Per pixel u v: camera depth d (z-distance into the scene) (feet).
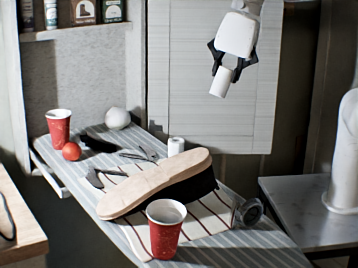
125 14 5.390
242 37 3.945
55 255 6.033
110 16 5.176
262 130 5.555
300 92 7.472
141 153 4.758
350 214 3.944
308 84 7.514
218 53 4.087
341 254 3.620
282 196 4.245
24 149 4.886
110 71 5.560
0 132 5.118
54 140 4.741
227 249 3.324
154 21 5.035
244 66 4.021
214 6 5.008
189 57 5.208
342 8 6.166
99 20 5.271
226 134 5.567
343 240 3.607
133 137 5.121
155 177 3.711
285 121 7.502
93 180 4.180
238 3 3.830
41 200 5.669
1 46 4.815
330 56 6.525
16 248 3.237
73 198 5.903
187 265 3.152
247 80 5.331
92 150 4.798
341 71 6.411
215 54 4.119
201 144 5.591
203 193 3.793
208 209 3.812
